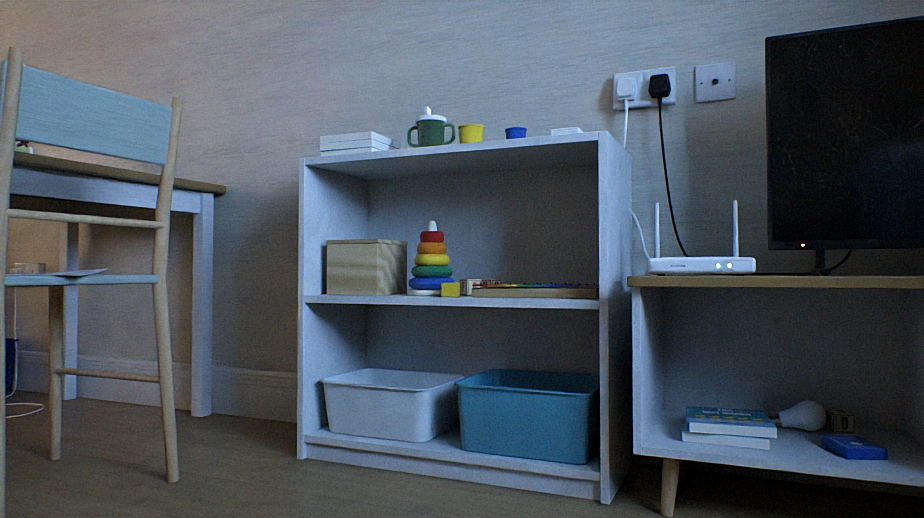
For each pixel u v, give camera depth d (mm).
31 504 1259
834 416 1275
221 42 2128
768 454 1125
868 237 1189
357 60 1906
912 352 1237
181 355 2165
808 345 1376
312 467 1497
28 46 2545
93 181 1705
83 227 2384
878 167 1186
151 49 2262
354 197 1779
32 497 1298
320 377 1627
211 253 2062
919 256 1326
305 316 1575
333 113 1937
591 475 1275
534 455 1348
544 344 1616
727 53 1488
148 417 2013
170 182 1405
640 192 1560
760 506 1246
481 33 1744
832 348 1357
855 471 1040
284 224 2002
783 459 1095
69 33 2446
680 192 1522
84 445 1688
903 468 1045
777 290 1403
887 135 1181
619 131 1585
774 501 1273
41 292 2473
